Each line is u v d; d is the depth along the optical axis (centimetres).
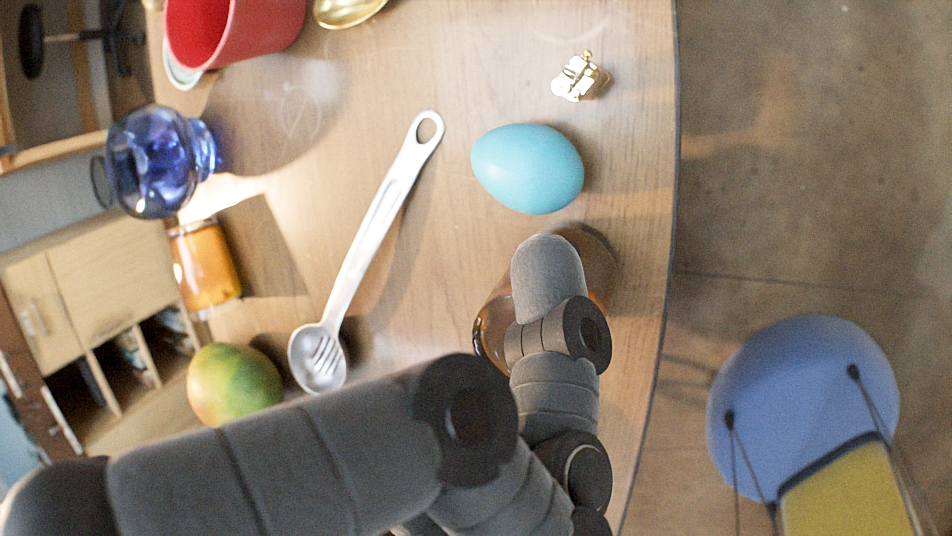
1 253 133.7
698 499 121.5
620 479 38.7
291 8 31.0
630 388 34.5
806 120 73.1
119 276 153.6
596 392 11.6
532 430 10.6
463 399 6.9
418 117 33.0
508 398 7.6
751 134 80.3
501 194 27.3
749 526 116.6
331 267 43.4
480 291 37.0
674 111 25.4
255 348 55.9
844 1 58.7
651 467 124.5
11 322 107.5
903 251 70.6
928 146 59.9
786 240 84.7
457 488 6.4
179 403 184.8
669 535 132.4
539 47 27.4
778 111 75.5
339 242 41.6
